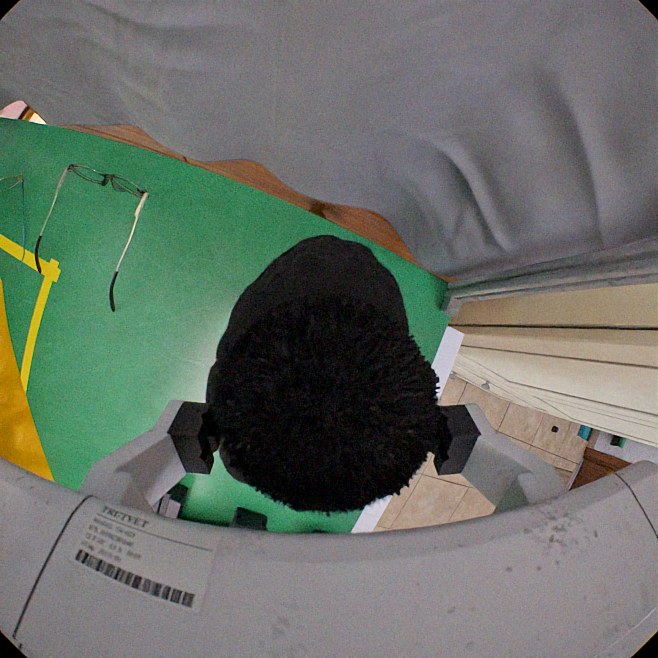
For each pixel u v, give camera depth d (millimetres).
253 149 297
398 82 136
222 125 247
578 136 106
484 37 85
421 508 1327
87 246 291
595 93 78
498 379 794
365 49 118
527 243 207
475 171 193
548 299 334
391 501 1297
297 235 337
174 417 81
